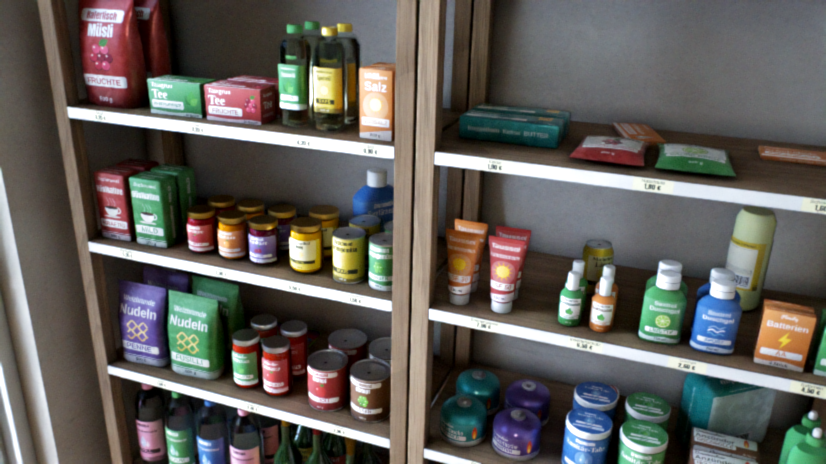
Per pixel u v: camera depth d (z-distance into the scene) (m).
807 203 1.182
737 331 1.346
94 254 1.825
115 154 2.035
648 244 1.716
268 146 2.000
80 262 1.833
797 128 1.519
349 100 1.536
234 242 1.687
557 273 1.688
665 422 1.595
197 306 1.832
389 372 1.724
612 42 1.590
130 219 1.781
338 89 1.459
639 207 1.694
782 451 1.460
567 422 1.561
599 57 1.611
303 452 1.978
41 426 1.978
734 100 1.543
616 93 1.624
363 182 1.933
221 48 1.946
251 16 1.882
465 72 1.677
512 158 1.352
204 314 1.822
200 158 2.097
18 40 1.684
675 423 1.753
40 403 1.945
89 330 2.044
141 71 1.657
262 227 1.643
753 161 1.373
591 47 1.609
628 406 1.615
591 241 1.584
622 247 1.741
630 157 1.314
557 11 1.609
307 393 1.832
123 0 1.601
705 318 1.345
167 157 2.073
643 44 1.569
